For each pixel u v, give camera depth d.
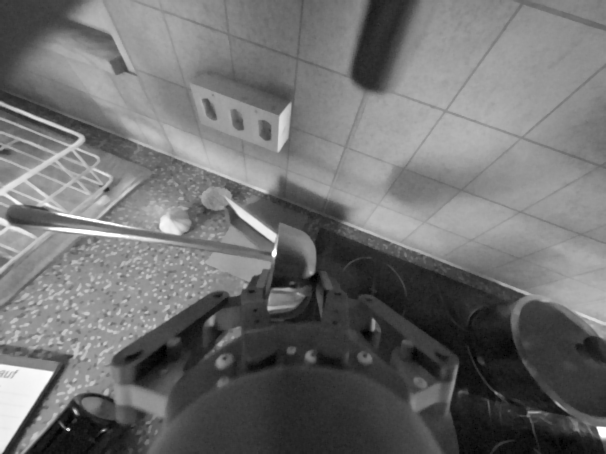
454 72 0.242
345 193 0.450
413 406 0.071
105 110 0.500
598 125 0.237
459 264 0.507
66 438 0.232
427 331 0.419
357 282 0.448
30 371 0.301
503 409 0.371
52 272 0.374
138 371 0.076
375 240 0.517
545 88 0.228
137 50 0.353
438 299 0.458
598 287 0.419
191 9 0.281
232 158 0.483
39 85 0.510
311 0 0.235
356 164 0.384
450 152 0.313
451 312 0.447
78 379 0.310
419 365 0.093
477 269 0.500
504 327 0.365
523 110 0.248
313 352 0.084
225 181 0.537
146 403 0.075
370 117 0.312
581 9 0.183
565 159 0.272
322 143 0.373
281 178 0.480
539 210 0.337
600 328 0.491
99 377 0.315
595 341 0.307
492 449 0.340
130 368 0.075
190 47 0.320
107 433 0.250
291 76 0.304
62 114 0.565
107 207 0.448
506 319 0.370
